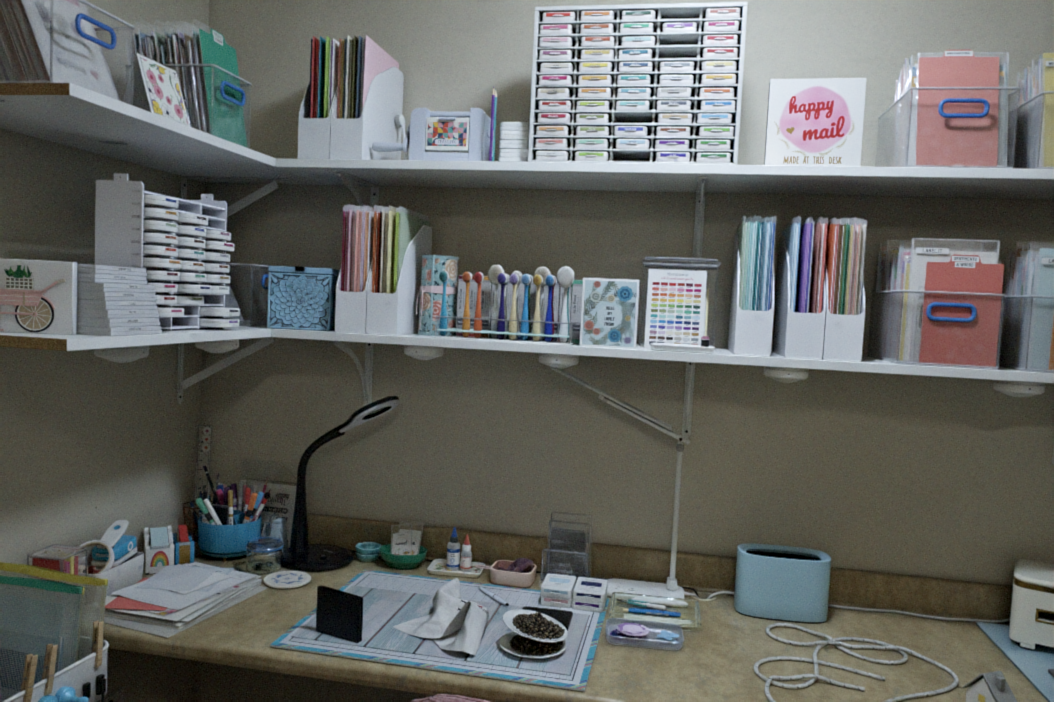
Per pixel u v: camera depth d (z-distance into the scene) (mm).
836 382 1907
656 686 1461
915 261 1623
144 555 1950
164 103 1481
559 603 1800
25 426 1633
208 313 1687
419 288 1970
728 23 1666
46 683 1191
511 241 2039
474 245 2058
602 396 1926
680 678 1497
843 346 1646
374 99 1880
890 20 1842
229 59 1753
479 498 2092
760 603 1804
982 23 1806
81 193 1746
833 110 1635
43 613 1276
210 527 1999
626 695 1422
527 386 2051
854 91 1625
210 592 1750
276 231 2160
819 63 1876
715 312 1952
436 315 1898
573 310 1841
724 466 1968
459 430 2092
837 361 1639
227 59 1745
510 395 2061
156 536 1944
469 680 1454
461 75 2041
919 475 1883
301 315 1889
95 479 1840
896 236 1865
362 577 1933
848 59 1864
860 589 1902
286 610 1728
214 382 2220
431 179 1936
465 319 1801
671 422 1987
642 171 1693
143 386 1987
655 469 2000
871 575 1897
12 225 1572
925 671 1576
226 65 1738
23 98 1267
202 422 2234
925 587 1874
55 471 1719
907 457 1886
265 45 2138
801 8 1877
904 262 1653
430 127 1837
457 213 2062
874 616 1853
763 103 1905
